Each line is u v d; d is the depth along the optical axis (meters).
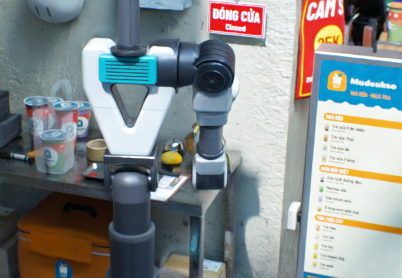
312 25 2.889
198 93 1.952
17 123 3.028
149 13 2.914
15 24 3.107
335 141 2.587
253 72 2.868
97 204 3.051
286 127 2.902
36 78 3.163
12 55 3.161
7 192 3.409
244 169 3.015
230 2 2.773
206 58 1.893
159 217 3.211
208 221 3.145
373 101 2.501
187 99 2.988
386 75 2.459
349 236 2.691
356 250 2.701
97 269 2.856
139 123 1.962
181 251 3.235
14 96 3.226
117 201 2.037
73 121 2.901
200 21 2.863
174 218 3.190
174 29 2.905
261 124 2.929
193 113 3.000
